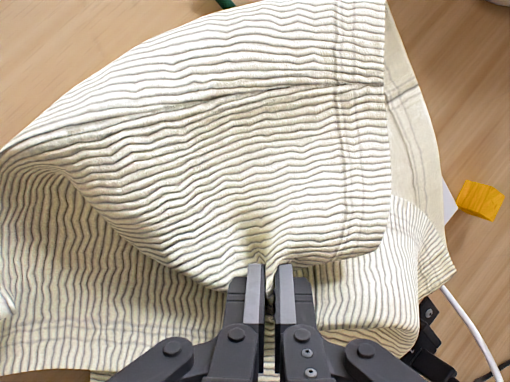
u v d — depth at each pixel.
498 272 0.365
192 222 0.171
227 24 0.163
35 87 0.158
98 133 0.139
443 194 0.256
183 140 0.159
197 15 0.181
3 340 0.164
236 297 0.157
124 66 0.148
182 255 0.170
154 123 0.149
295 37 0.170
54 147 0.135
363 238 0.177
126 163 0.147
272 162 0.178
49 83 0.160
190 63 0.155
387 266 0.202
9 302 0.154
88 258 0.179
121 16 0.166
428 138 0.237
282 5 0.171
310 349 0.128
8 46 0.150
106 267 0.182
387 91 0.227
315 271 0.196
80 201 0.171
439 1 0.251
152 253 0.168
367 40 0.176
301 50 0.170
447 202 0.260
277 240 0.167
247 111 0.170
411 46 0.248
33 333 0.174
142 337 0.188
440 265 0.259
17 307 0.164
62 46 0.159
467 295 0.349
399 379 0.118
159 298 0.190
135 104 0.144
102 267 0.181
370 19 0.177
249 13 0.167
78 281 0.179
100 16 0.163
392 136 0.230
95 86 0.144
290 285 0.158
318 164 0.177
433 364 0.291
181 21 0.178
